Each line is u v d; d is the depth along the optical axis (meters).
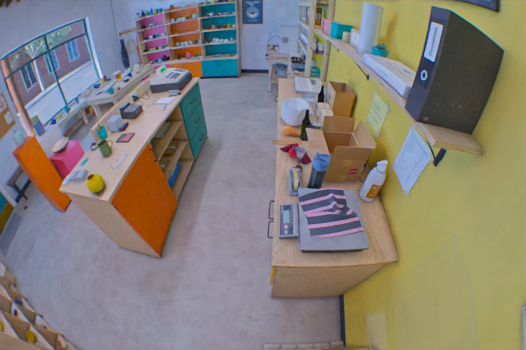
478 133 0.359
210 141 2.832
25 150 1.190
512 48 0.150
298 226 0.899
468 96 0.317
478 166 0.363
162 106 1.733
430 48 0.301
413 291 0.573
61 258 1.396
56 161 1.652
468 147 0.343
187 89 1.994
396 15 0.696
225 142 2.810
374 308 0.830
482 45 0.213
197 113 2.359
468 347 0.183
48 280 1.154
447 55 0.271
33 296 0.925
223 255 1.671
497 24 0.168
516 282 0.134
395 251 0.770
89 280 1.318
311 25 1.865
